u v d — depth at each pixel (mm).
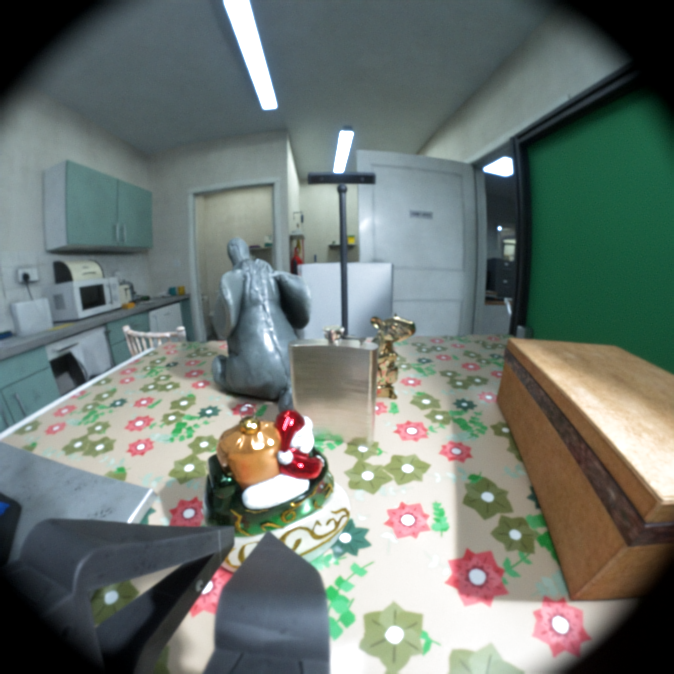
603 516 85
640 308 300
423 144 2541
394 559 143
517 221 623
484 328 2244
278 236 2562
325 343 269
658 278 257
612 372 182
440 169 1736
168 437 282
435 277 1974
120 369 498
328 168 3513
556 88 746
